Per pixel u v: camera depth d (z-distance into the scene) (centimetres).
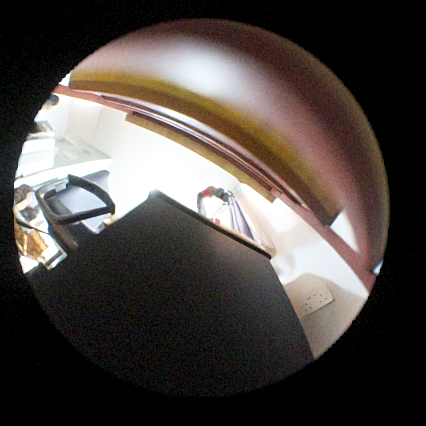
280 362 7.4
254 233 69.5
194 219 42.0
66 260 8.7
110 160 202.2
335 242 18.2
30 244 31.8
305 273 36.7
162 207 36.8
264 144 19.2
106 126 175.6
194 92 16.4
